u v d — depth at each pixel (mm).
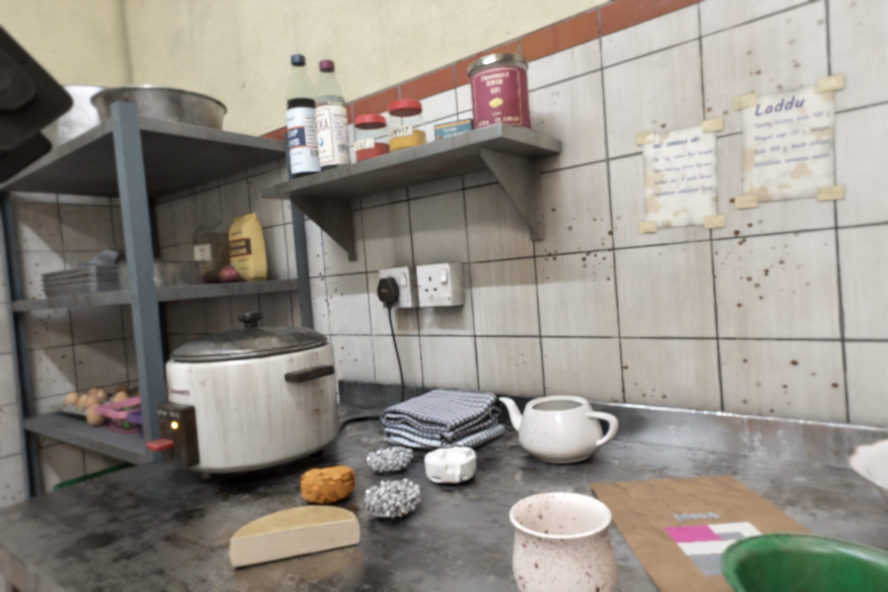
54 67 1794
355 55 1280
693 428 864
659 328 899
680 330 880
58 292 1578
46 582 632
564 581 457
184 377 871
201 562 629
